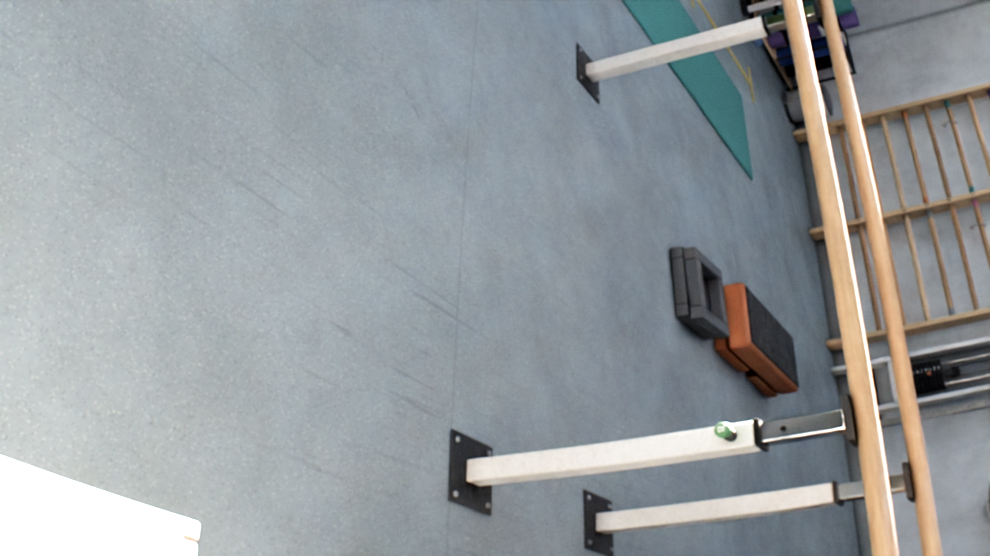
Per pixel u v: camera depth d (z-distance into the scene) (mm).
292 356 1736
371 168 2167
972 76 6946
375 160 2191
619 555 2641
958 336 5898
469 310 2356
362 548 1716
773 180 5997
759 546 3756
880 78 7254
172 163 1615
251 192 1780
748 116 5881
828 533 4804
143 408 1386
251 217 1759
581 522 2509
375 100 2266
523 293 2636
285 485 1600
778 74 7273
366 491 1788
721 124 5164
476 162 2624
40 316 1273
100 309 1377
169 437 1411
